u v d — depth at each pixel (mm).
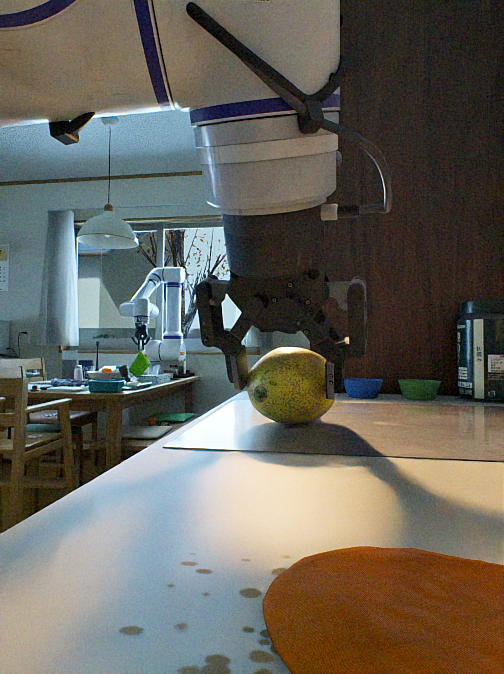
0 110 241
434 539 155
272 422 393
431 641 96
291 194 256
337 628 97
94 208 3460
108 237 2780
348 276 682
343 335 680
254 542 151
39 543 149
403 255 670
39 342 3479
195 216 3406
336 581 119
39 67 211
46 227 3609
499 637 97
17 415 1592
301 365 359
